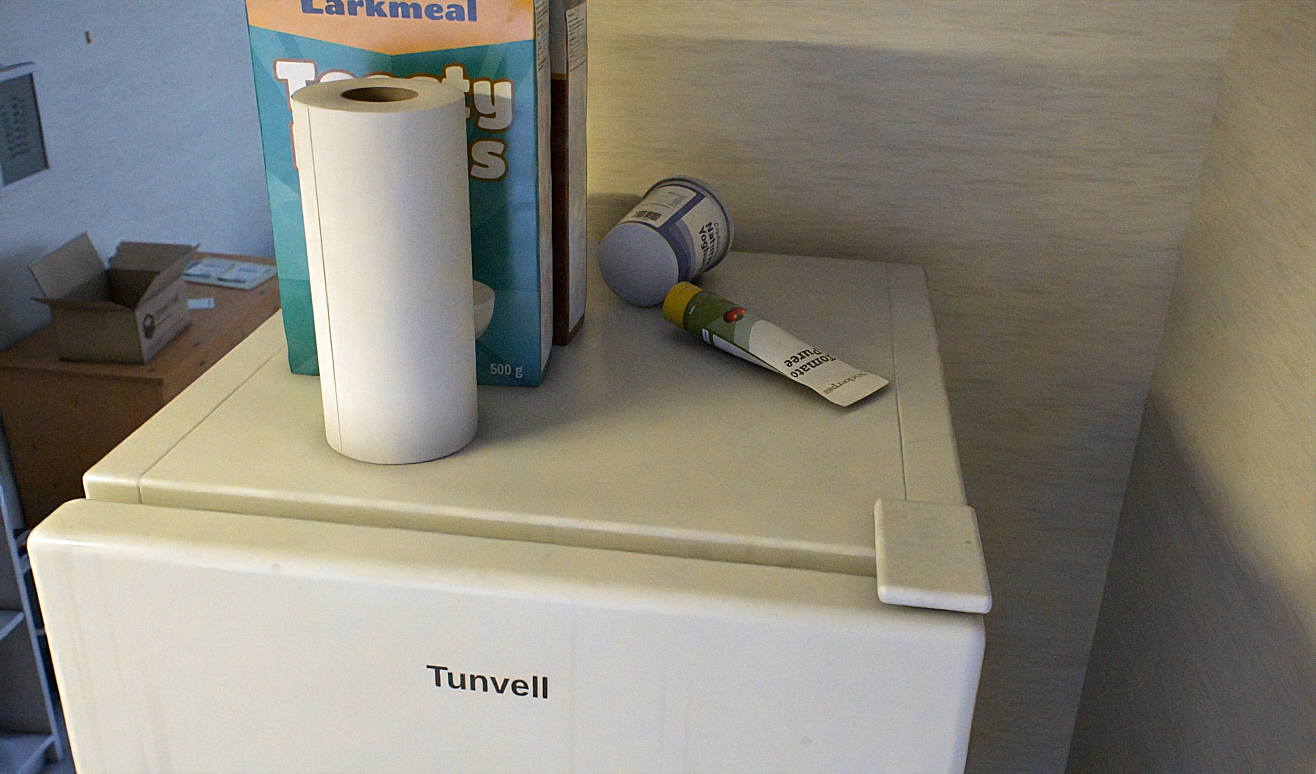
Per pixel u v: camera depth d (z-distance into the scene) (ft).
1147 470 3.997
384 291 2.411
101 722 2.506
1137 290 3.929
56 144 11.369
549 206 2.911
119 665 2.434
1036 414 4.156
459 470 2.568
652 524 2.394
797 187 3.934
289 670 2.382
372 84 2.486
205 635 2.373
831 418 2.847
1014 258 3.938
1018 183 3.835
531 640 2.273
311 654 2.358
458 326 2.536
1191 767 3.375
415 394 2.521
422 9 2.581
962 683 2.182
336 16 2.599
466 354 2.589
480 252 2.804
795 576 2.268
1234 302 3.342
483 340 2.900
